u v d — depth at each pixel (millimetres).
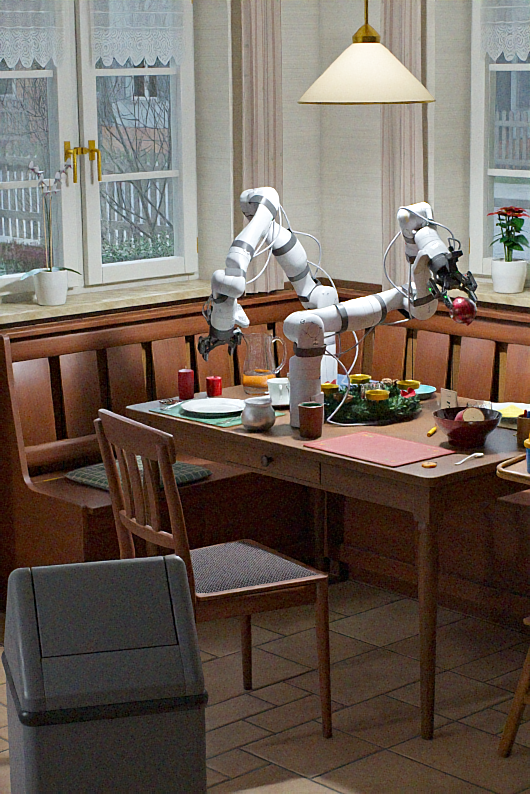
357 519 5897
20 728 3238
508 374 5823
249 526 5819
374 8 6120
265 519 5865
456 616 5596
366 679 5045
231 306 5170
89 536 5331
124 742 3225
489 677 5049
